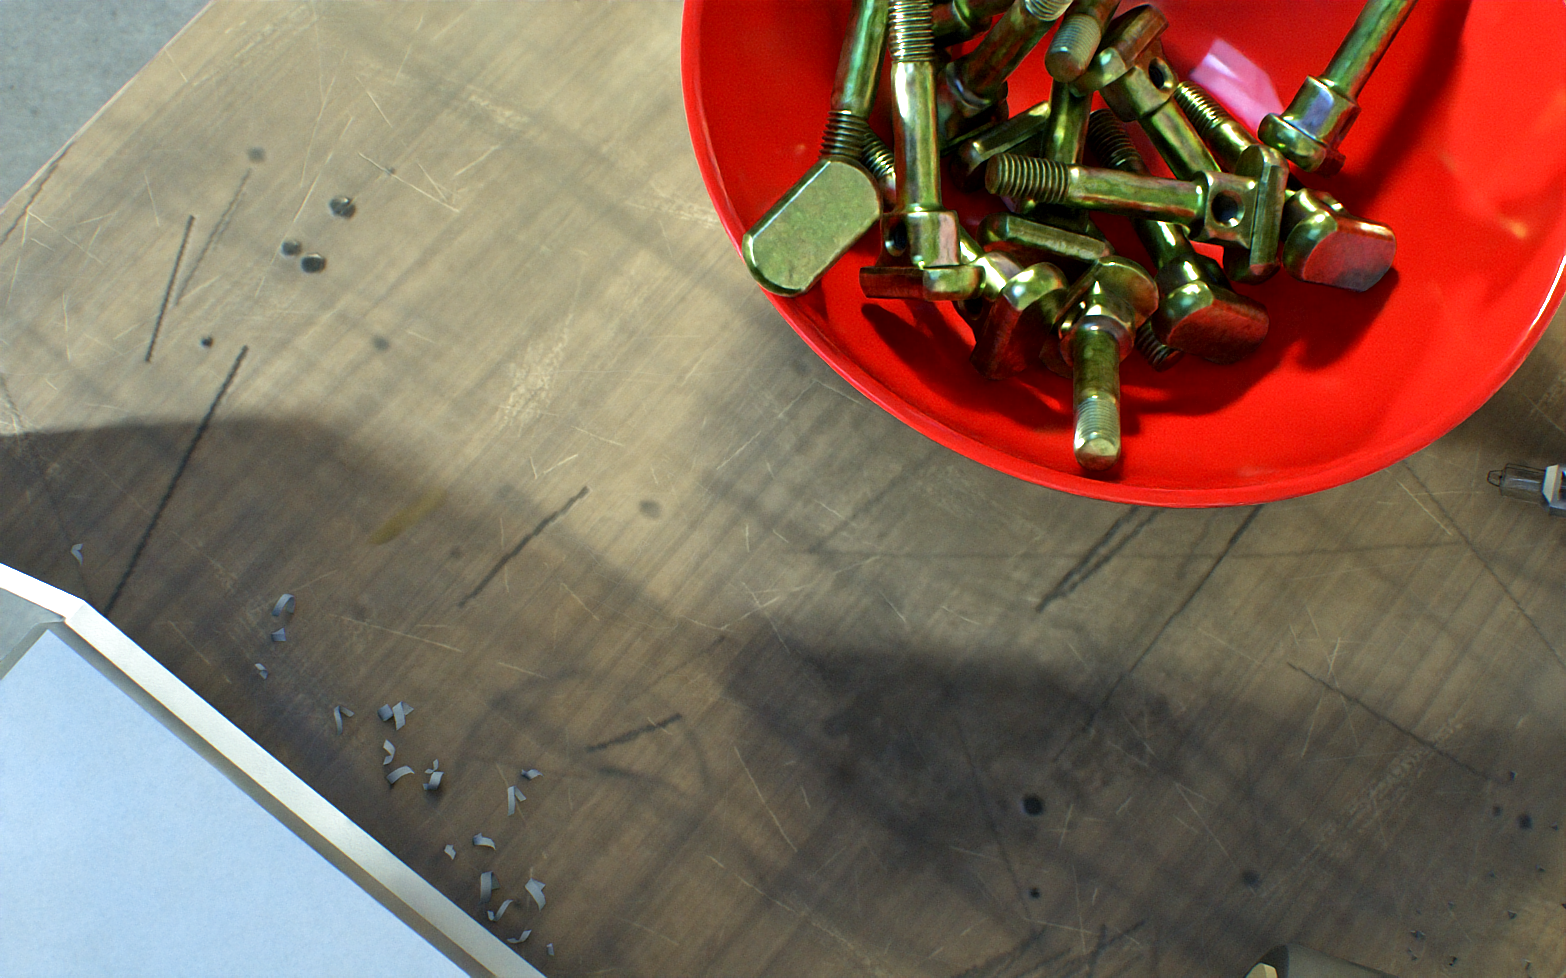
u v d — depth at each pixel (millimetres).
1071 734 678
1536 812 681
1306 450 650
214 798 534
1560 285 646
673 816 661
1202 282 673
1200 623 691
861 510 693
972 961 656
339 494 682
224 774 537
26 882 525
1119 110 689
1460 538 705
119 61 1561
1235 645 690
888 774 670
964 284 650
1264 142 691
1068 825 670
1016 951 658
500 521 683
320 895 530
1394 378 666
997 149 698
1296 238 673
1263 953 663
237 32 724
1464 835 678
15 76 1552
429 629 672
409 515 682
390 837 653
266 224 705
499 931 648
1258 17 725
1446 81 699
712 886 656
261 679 664
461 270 706
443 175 715
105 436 681
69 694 539
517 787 660
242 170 710
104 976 520
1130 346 665
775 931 654
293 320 697
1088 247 676
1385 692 689
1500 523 708
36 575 667
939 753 673
